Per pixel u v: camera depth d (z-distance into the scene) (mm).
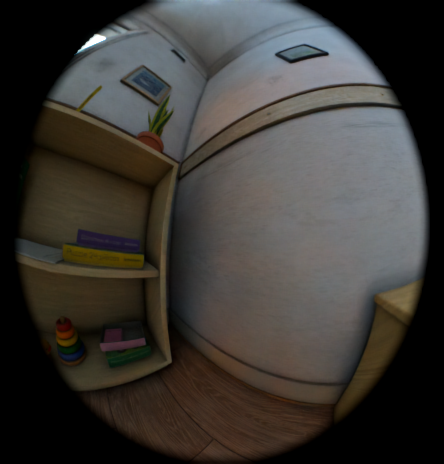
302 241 200
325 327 122
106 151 197
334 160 158
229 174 370
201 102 798
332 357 82
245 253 286
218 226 363
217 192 393
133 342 188
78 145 119
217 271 336
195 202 472
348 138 124
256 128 305
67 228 147
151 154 267
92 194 236
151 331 307
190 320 381
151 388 112
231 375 205
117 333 186
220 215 365
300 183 216
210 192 418
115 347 138
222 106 509
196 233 432
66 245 90
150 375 153
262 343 200
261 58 369
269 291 227
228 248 324
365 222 105
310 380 86
